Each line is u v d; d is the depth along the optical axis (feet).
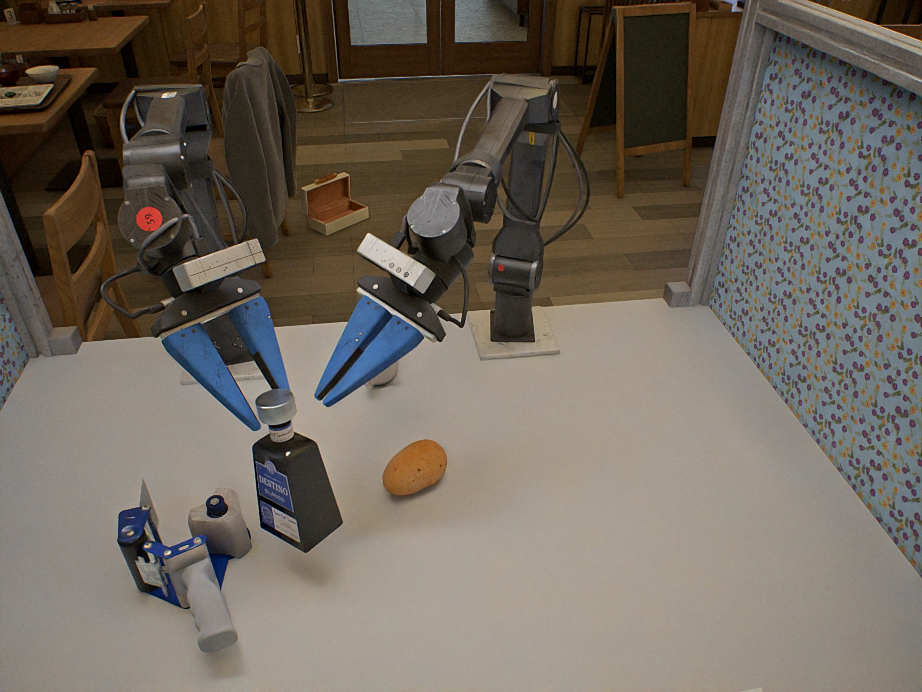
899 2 17.925
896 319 2.837
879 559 2.868
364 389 3.723
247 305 2.524
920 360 2.725
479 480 3.208
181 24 15.571
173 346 2.298
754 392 3.746
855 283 3.066
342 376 2.561
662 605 2.690
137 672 2.435
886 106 2.786
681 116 11.573
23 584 2.712
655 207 11.353
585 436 3.454
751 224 3.866
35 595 2.674
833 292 3.221
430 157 12.974
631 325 4.247
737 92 3.648
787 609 2.677
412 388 3.735
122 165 11.531
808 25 3.068
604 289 9.254
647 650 2.537
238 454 3.318
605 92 11.722
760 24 3.447
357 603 2.681
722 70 12.776
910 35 11.174
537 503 3.101
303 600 2.687
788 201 3.507
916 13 18.170
